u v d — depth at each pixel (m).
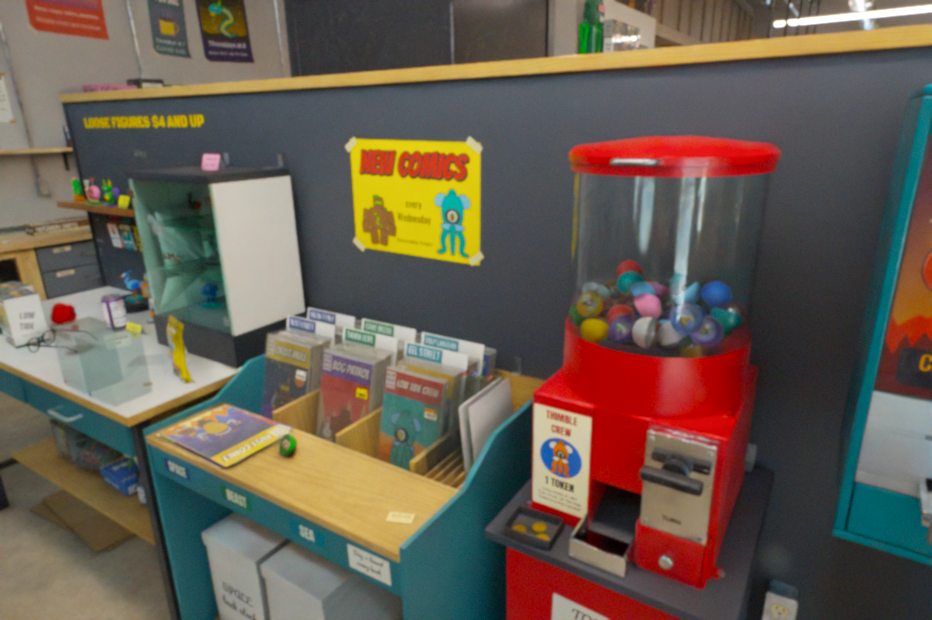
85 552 2.077
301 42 1.740
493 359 1.507
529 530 1.052
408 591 1.026
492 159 1.391
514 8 1.692
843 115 1.005
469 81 1.369
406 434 1.395
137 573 1.973
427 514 1.104
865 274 1.049
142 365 1.719
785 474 1.219
